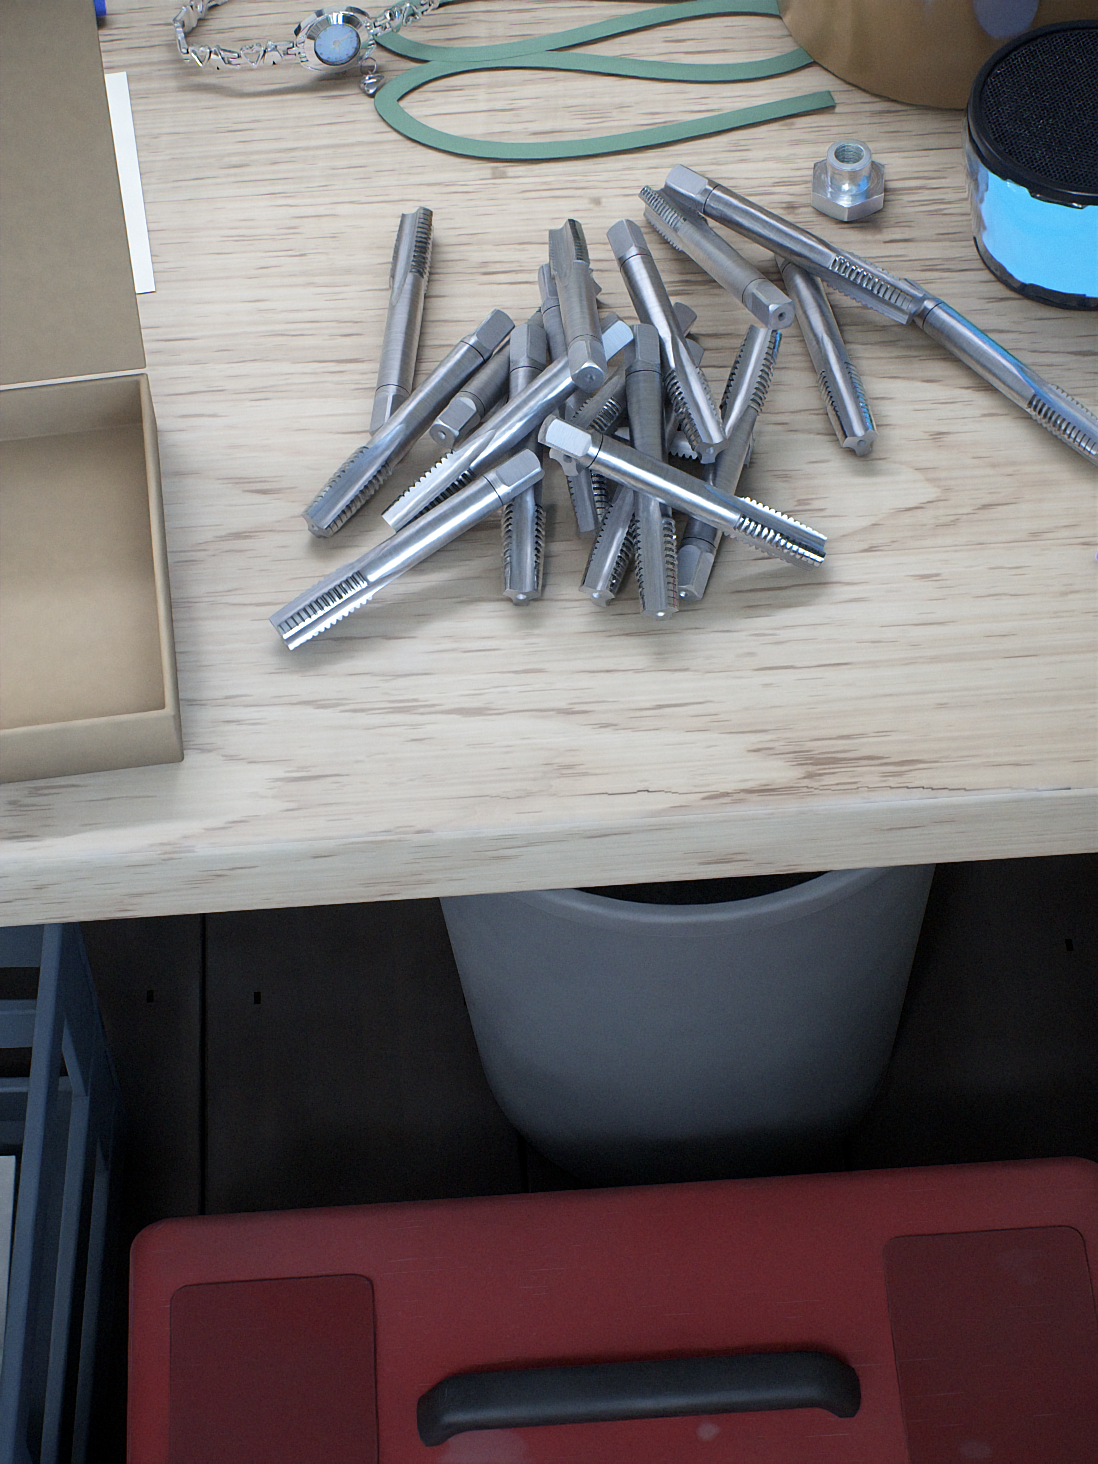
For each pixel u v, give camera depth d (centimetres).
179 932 172.1
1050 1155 162.8
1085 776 82.9
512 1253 140.4
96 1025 156.7
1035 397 88.8
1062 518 87.6
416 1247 140.7
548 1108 158.2
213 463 89.8
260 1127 165.3
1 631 86.5
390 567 85.8
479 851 83.3
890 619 85.9
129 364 89.0
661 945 141.5
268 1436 135.8
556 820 82.7
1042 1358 136.5
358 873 83.7
